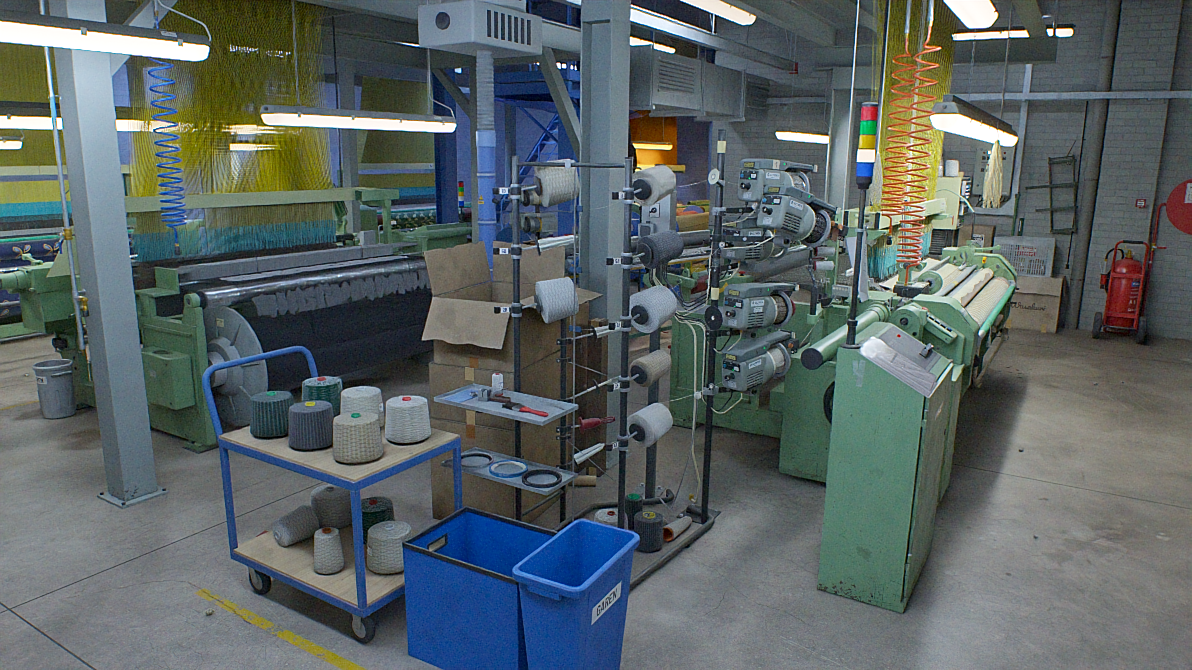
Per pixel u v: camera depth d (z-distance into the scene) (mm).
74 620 3085
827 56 8082
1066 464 4859
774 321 3838
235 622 3105
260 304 5033
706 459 3932
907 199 4863
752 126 10623
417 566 2808
